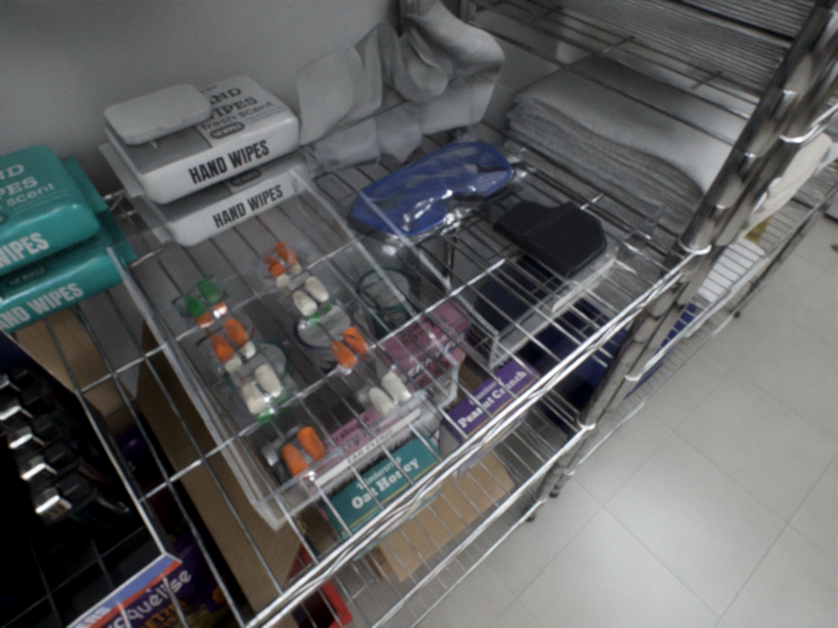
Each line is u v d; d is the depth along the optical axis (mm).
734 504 1186
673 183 617
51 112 448
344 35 589
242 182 459
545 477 965
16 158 398
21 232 354
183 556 475
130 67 466
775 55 462
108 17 432
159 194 404
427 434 929
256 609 422
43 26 408
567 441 740
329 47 586
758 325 1517
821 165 1032
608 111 675
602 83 545
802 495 1198
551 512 1178
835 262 1680
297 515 352
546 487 980
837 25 301
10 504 296
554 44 856
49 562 283
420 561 803
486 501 858
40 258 376
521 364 380
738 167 385
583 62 765
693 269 469
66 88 444
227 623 596
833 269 1660
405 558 794
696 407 1348
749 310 1554
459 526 834
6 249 354
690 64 512
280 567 380
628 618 1043
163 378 481
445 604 1061
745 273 882
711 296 1173
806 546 1127
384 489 564
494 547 992
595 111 674
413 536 804
